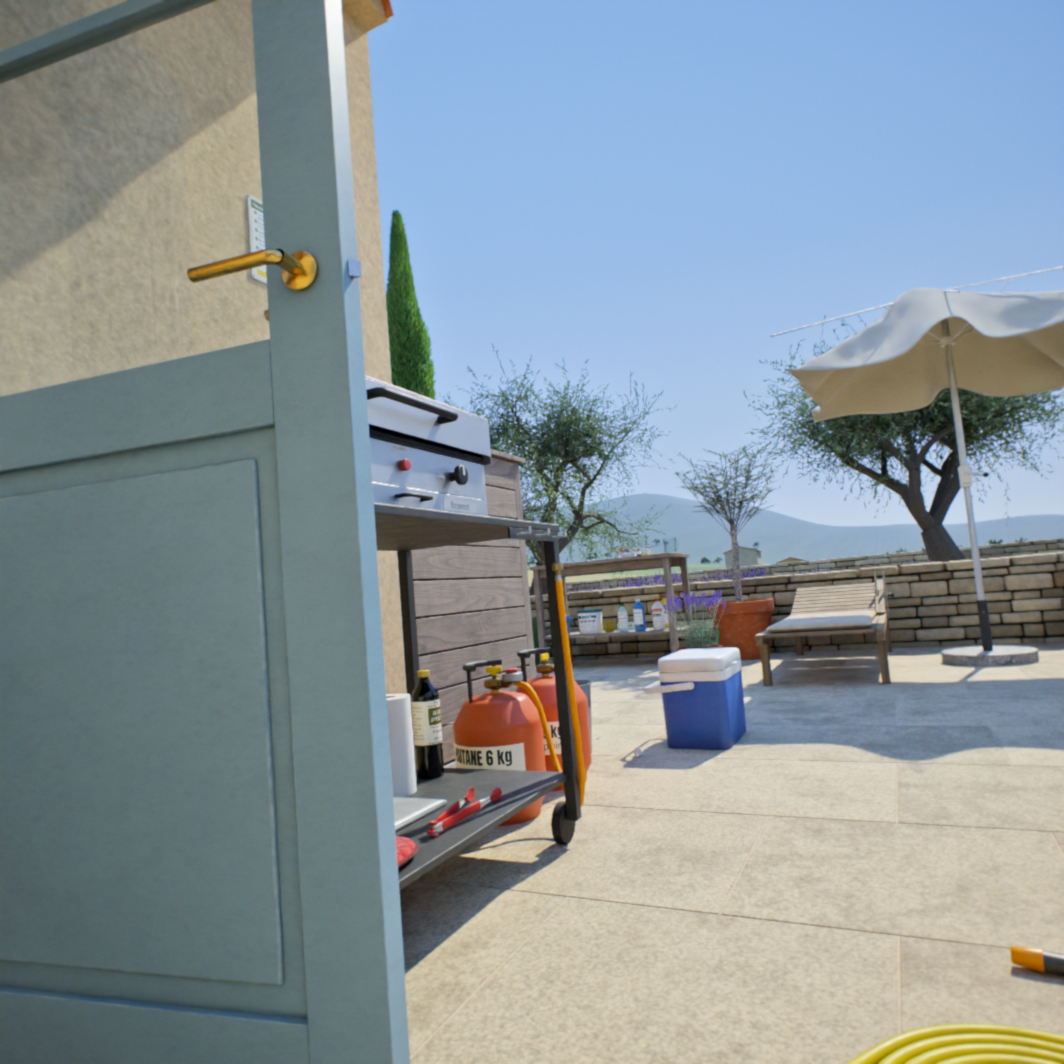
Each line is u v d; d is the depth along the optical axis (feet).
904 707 10.595
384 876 2.667
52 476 3.271
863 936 4.112
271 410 2.892
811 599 17.879
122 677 3.068
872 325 14.370
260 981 2.793
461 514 4.836
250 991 2.828
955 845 5.314
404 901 5.125
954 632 17.720
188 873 2.917
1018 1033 3.087
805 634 13.089
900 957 3.867
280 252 2.735
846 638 18.773
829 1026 3.325
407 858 4.160
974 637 17.533
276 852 2.815
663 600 19.692
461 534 5.699
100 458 3.193
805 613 17.068
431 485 4.793
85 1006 3.015
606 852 5.753
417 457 4.684
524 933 4.489
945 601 17.823
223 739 2.900
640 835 6.081
